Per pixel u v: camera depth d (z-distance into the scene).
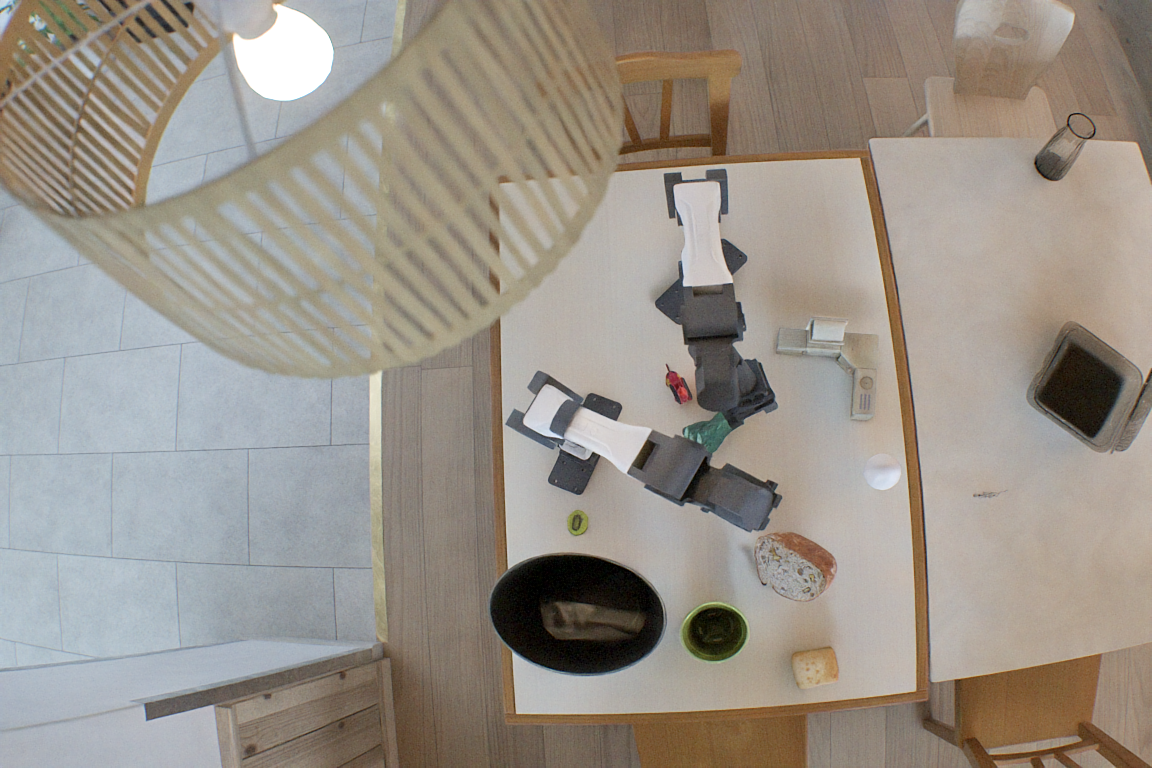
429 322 0.524
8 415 2.664
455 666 2.241
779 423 1.522
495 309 0.554
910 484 1.462
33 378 2.679
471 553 2.310
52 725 0.925
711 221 1.124
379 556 2.340
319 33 0.490
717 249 1.106
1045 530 1.413
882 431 1.491
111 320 2.671
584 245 1.652
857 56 2.502
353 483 2.403
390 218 0.414
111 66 0.549
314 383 2.492
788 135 2.466
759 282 1.587
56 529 2.521
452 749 2.184
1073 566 1.387
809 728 2.070
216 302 0.439
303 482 2.425
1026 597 1.389
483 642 2.247
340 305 2.539
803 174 1.625
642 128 2.536
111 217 0.341
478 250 0.486
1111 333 1.474
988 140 1.602
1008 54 1.762
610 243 1.645
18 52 0.426
